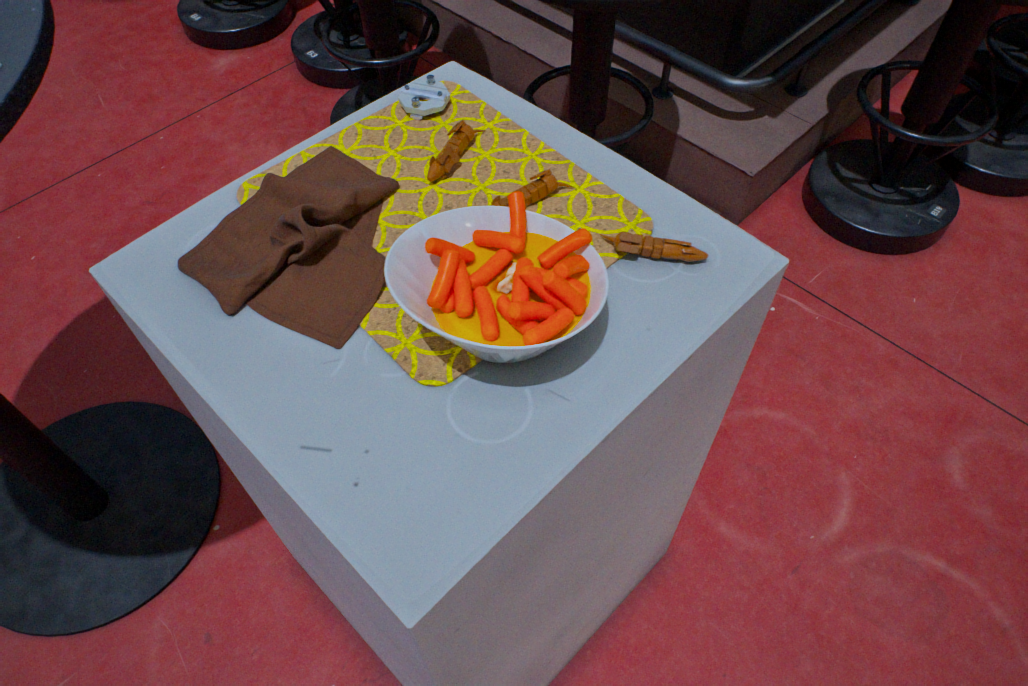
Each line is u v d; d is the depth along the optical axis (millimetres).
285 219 753
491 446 650
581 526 793
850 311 1833
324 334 724
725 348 804
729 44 1995
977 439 1618
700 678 1340
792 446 1615
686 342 713
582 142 892
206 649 1384
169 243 803
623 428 686
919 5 2322
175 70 2490
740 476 1575
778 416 1660
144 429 1652
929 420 1648
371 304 741
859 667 1347
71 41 2604
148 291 763
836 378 1717
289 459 645
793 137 1954
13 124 725
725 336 771
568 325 668
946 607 1407
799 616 1402
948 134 2116
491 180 850
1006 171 2020
